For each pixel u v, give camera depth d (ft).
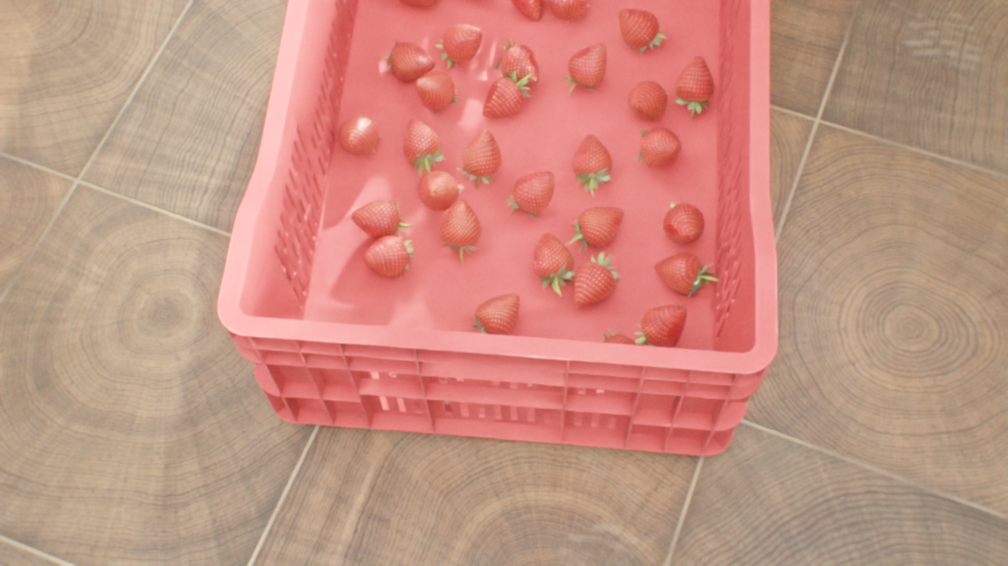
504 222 3.648
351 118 3.690
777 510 3.299
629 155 3.740
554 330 3.491
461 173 3.634
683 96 3.734
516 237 3.625
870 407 3.420
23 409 3.475
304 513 3.323
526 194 3.547
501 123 3.802
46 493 3.367
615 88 3.849
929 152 3.780
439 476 3.359
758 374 2.808
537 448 3.387
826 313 3.547
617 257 3.588
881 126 3.819
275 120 3.156
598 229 3.508
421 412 3.362
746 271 2.979
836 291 3.577
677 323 3.347
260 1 4.087
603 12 3.979
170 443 3.419
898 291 3.572
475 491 3.338
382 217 3.523
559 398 3.096
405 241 3.568
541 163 3.735
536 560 3.253
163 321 3.583
